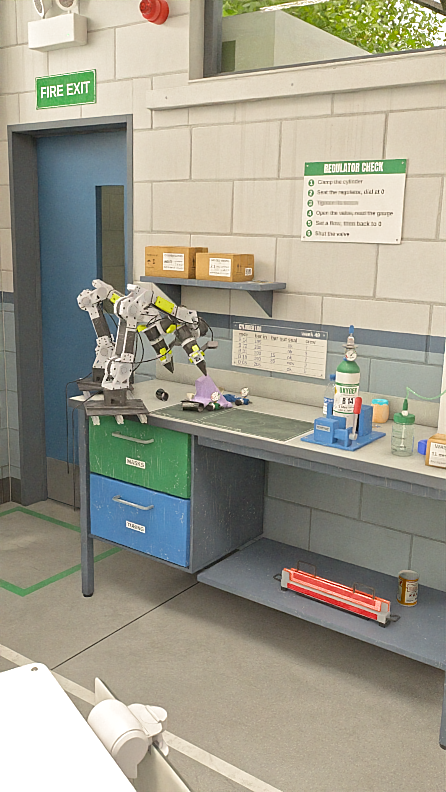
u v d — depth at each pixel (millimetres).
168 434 2816
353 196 2810
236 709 2534
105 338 3163
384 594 2797
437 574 2873
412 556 2922
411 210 2697
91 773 1002
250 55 3198
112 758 1031
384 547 2988
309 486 3149
